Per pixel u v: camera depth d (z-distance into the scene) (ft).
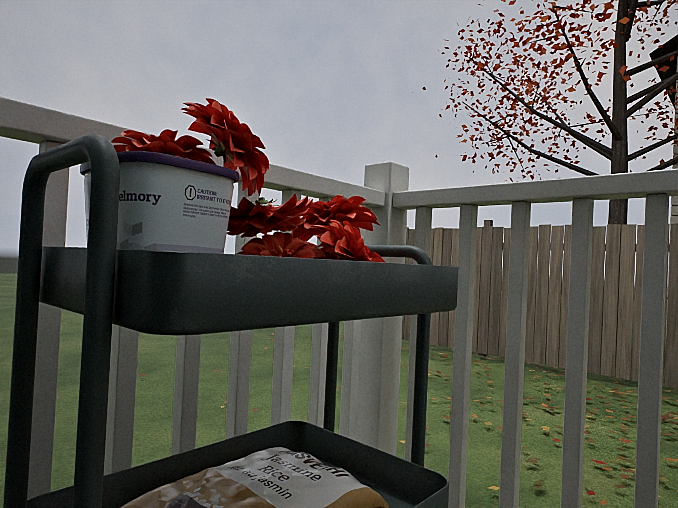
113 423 2.378
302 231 2.016
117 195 1.133
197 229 1.409
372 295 1.565
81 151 1.178
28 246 1.500
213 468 1.974
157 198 1.312
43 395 2.130
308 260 1.336
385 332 3.940
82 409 1.096
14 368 1.494
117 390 2.378
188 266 1.058
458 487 3.498
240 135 1.553
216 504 1.672
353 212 1.905
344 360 3.820
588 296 3.012
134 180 1.295
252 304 1.190
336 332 2.616
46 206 2.118
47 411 2.144
